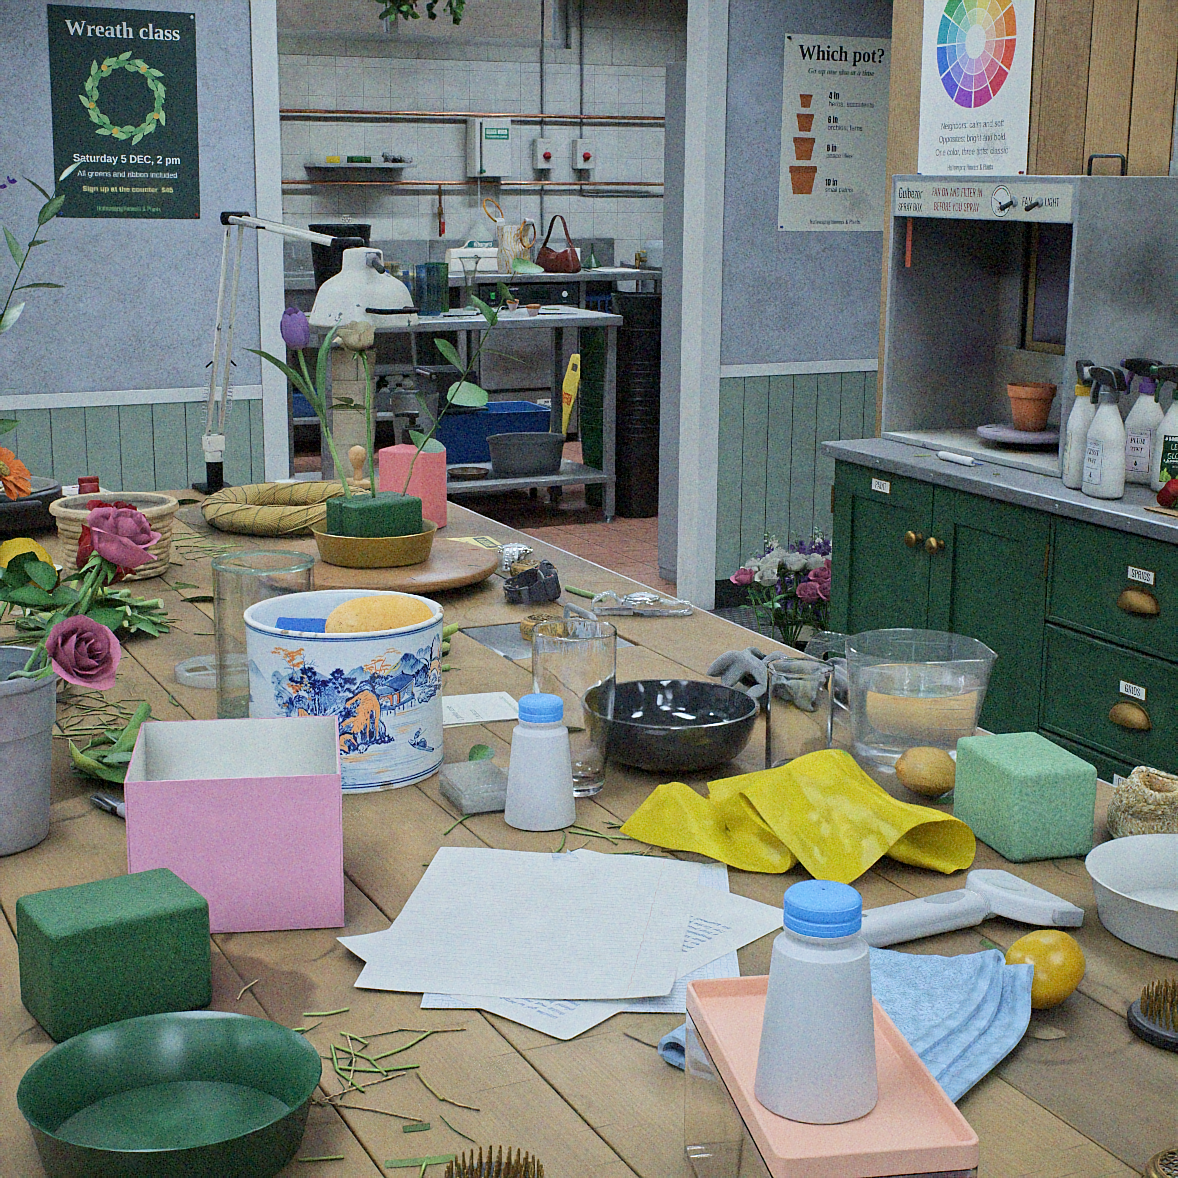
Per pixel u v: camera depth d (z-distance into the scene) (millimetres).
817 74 6183
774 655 2038
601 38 10550
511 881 1499
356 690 1690
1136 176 3639
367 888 1488
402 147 10174
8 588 1580
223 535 2898
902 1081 976
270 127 5442
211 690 2044
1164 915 1353
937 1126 931
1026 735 1635
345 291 2690
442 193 10321
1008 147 4399
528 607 2440
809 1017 924
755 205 6181
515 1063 1200
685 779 1759
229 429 5568
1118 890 1476
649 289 10630
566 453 9879
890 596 3963
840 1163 884
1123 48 4036
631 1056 1211
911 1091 966
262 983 1315
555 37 10540
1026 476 3643
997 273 4174
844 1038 926
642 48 10668
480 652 2212
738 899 1467
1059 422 4043
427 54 10138
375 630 1718
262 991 1302
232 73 5373
